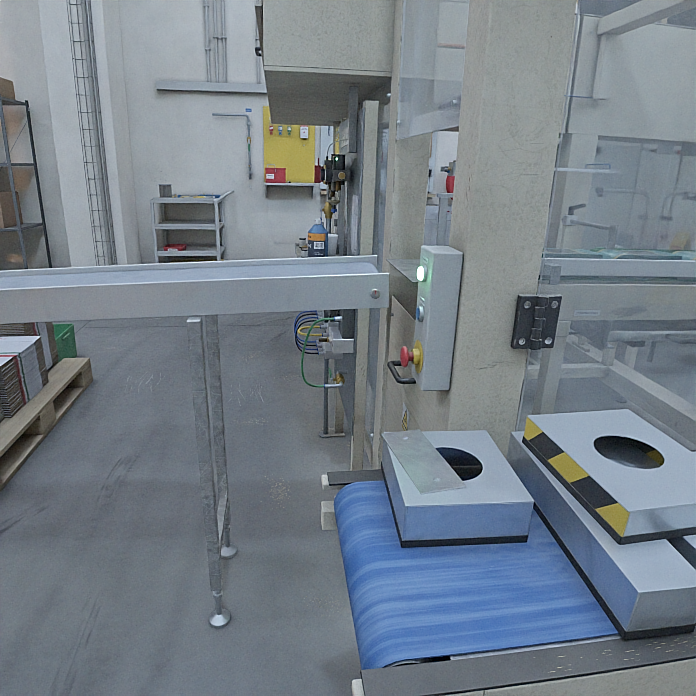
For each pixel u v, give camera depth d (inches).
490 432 38.61
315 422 98.29
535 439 31.22
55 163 180.85
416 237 56.84
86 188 157.52
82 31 142.90
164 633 52.42
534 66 30.10
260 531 68.27
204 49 175.01
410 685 19.83
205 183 190.26
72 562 61.37
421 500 26.75
